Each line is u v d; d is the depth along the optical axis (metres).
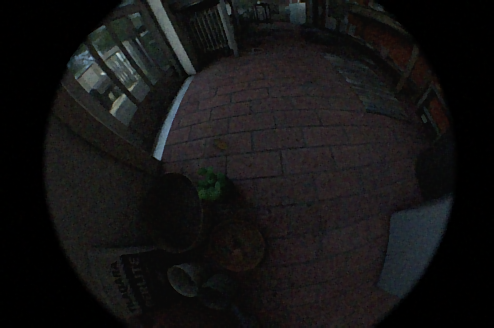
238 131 0.529
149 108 0.548
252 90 0.632
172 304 0.179
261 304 0.246
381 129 0.411
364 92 0.515
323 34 0.791
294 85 0.604
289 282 0.275
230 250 0.346
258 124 0.526
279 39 1.088
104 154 0.242
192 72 0.875
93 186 0.182
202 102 0.668
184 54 0.682
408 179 0.277
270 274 0.299
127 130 0.409
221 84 0.716
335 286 0.221
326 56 0.750
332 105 0.511
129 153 0.352
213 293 0.264
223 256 0.340
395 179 0.309
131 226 0.316
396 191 0.289
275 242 0.344
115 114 0.329
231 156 0.488
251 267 0.299
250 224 0.354
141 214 0.384
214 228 0.364
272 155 0.460
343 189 0.364
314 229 0.336
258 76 0.688
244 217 0.392
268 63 0.758
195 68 0.861
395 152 0.349
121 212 0.287
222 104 0.623
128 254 0.179
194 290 0.254
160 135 0.624
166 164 0.534
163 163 0.544
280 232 0.354
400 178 0.299
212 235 0.360
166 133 0.619
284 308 0.221
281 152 0.461
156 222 0.412
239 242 0.354
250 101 0.598
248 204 0.407
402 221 0.176
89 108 0.164
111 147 0.263
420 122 0.328
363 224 0.295
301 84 0.602
